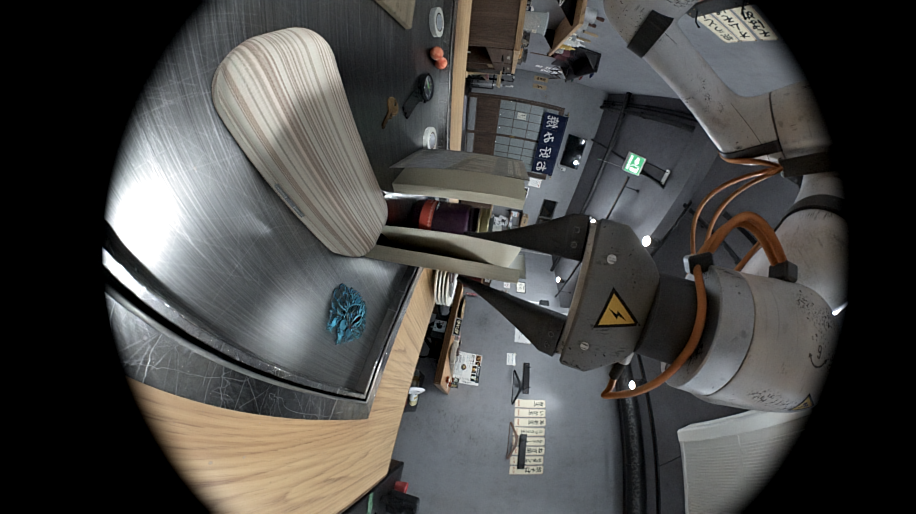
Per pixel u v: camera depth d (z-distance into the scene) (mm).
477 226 276
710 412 559
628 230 87
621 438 1278
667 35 66
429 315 468
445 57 229
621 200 2430
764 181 448
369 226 130
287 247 89
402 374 300
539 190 4427
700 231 1092
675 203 1281
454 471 1133
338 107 70
